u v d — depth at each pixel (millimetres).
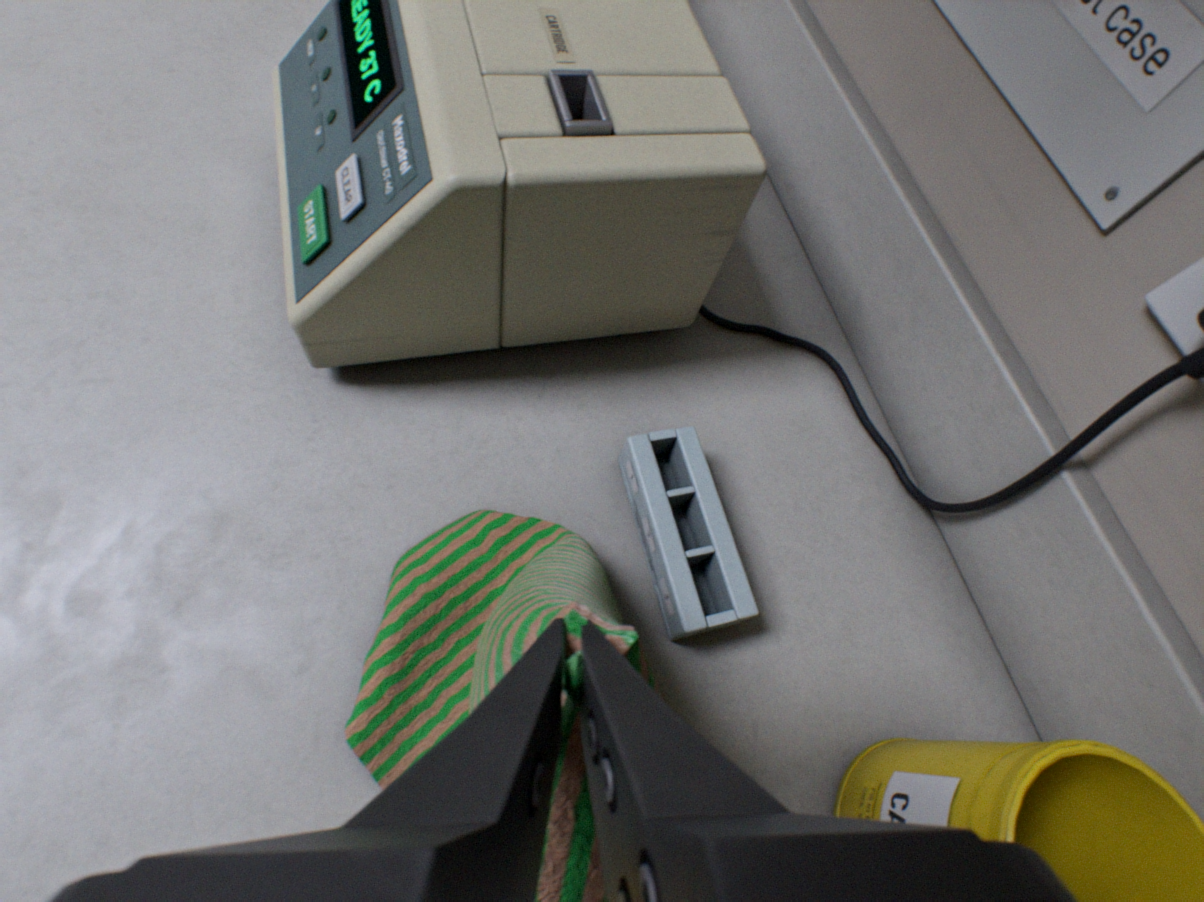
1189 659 279
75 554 305
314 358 344
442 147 268
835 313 466
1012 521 347
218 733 284
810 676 345
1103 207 287
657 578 339
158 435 337
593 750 93
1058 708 337
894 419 423
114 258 379
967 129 354
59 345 349
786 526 383
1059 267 316
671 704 325
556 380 398
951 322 365
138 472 327
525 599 167
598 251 323
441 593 315
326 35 353
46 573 299
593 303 364
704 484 347
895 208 392
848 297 449
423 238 284
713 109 311
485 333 364
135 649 292
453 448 365
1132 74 267
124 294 370
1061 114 299
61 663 285
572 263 326
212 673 294
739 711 330
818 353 440
